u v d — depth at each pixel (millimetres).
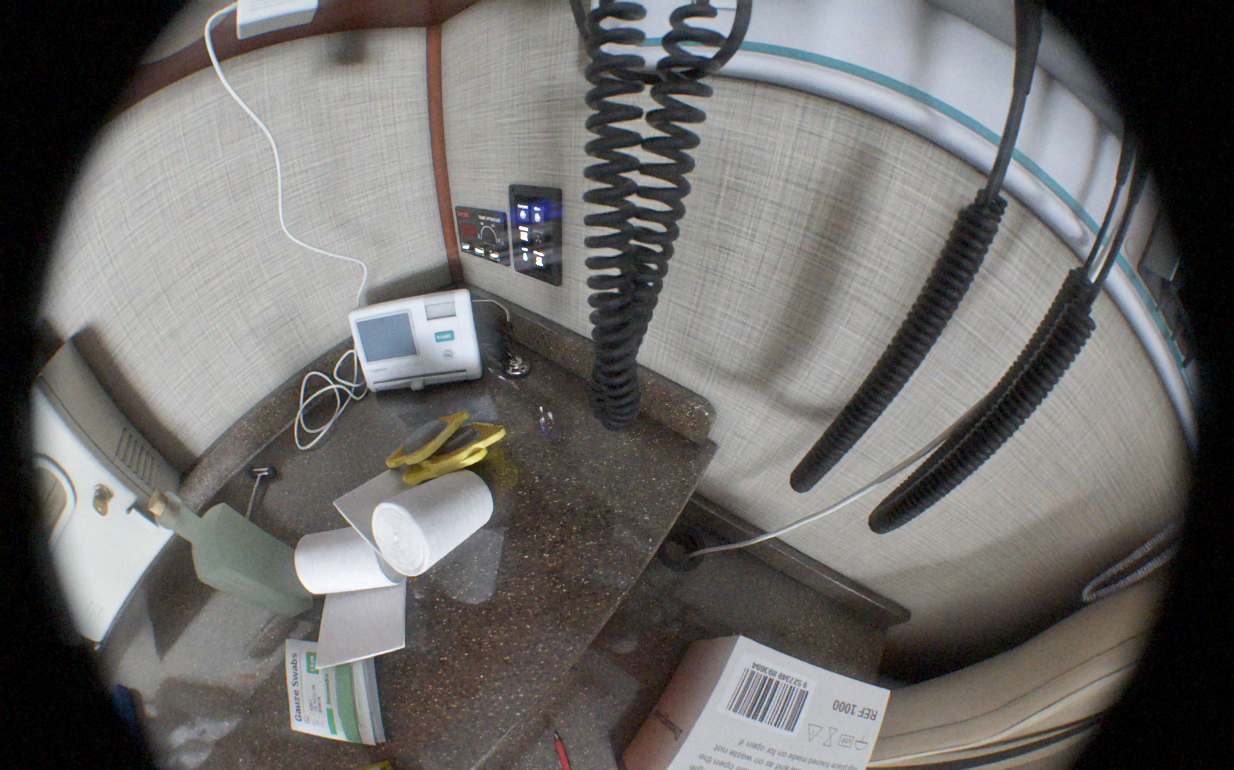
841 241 177
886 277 169
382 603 198
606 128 120
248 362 243
